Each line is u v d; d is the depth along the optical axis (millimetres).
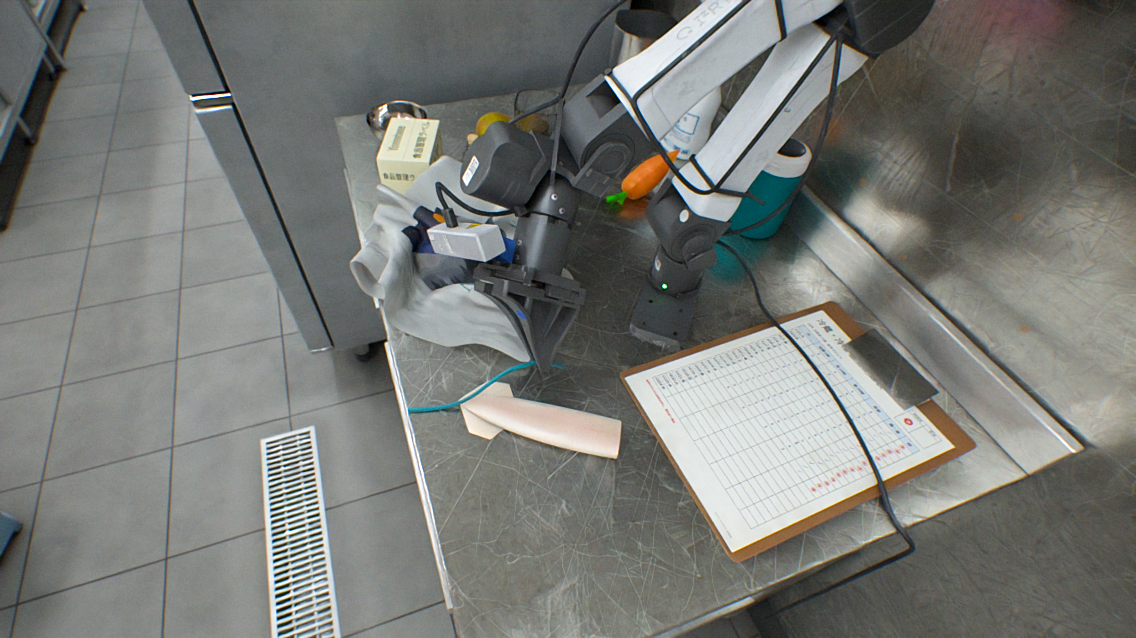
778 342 668
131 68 2645
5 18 2188
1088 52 463
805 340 672
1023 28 501
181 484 1374
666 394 613
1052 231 518
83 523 1304
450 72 999
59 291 1749
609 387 620
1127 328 482
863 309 714
